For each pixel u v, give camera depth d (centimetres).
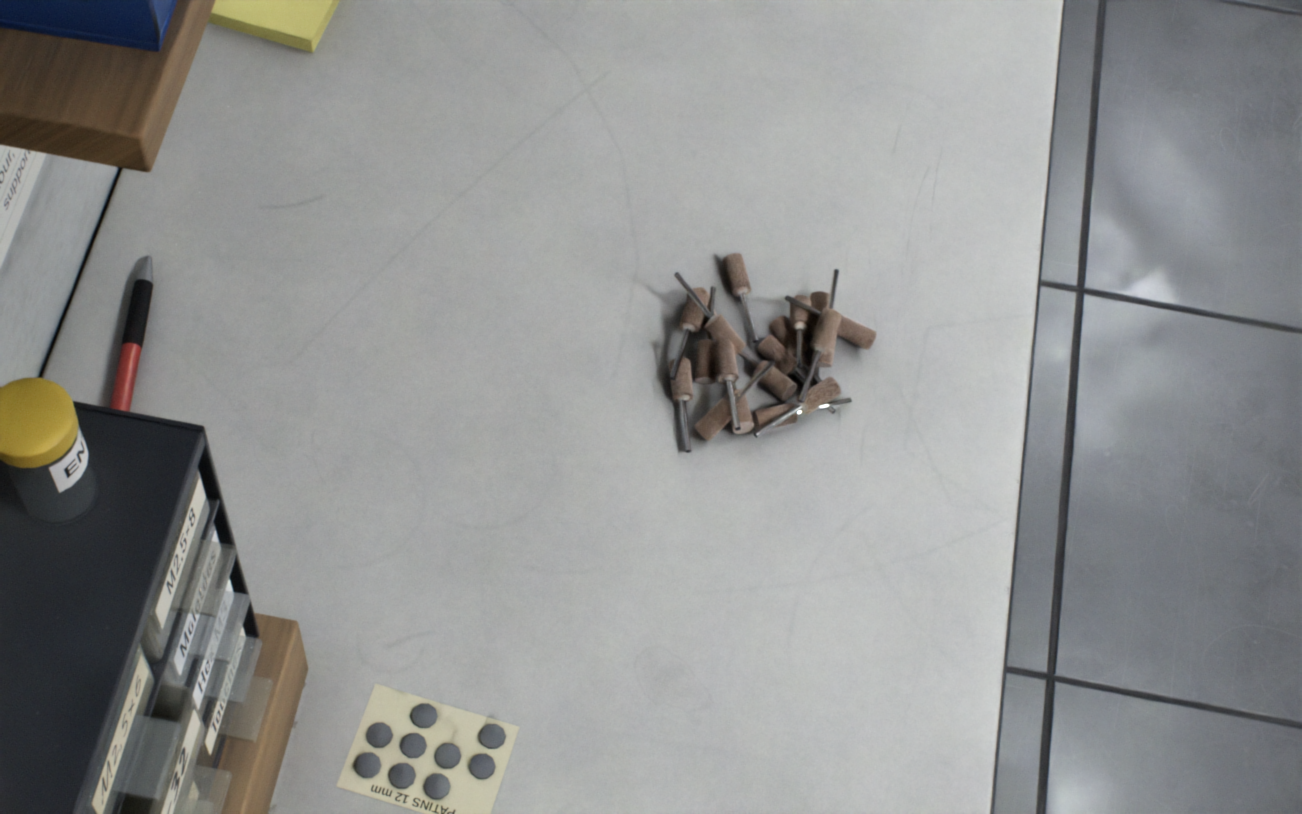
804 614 89.9
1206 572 191.1
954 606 90.6
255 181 99.6
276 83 102.8
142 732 65.6
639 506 92.0
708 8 107.4
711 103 104.2
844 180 102.3
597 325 96.8
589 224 99.8
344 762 84.9
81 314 95.1
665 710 87.1
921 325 98.2
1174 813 178.7
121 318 95.1
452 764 84.9
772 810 85.2
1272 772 181.3
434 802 84.2
